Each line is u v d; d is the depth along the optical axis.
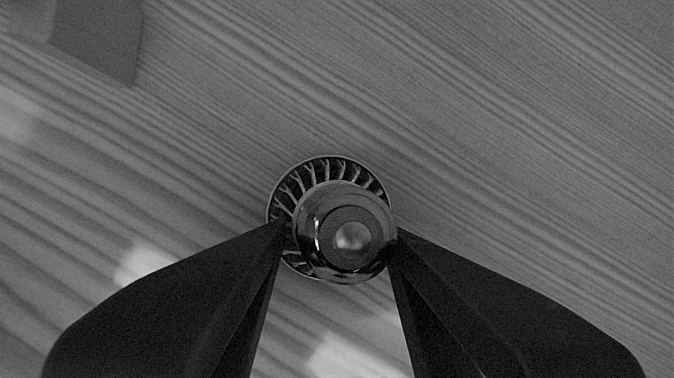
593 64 0.169
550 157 0.167
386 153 0.158
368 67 0.157
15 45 0.141
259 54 0.151
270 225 0.116
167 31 0.147
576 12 0.168
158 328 0.058
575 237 0.168
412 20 0.159
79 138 0.143
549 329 0.067
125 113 0.145
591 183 0.169
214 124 0.149
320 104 0.154
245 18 0.151
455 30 0.161
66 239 0.143
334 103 0.155
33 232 0.142
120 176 0.145
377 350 0.158
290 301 0.153
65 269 0.143
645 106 0.172
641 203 0.172
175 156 0.148
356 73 0.156
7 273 0.141
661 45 0.173
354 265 0.096
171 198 0.148
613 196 0.170
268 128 0.152
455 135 0.161
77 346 0.053
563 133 0.167
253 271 0.086
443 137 0.161
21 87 0.141
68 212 0.143
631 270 0.172
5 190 0.140
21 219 0.141
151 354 0.054
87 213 0.144
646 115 0.172
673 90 0.174
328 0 0.155
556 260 0.167
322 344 0.155
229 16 0.150
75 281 0.143
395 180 0.158
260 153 0.152
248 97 0.151
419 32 0.159
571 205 0.168
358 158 0.156
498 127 0.164
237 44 0.150
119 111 0.145
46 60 0.142
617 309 0.171
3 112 0.140
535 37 0.166
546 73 0.166
